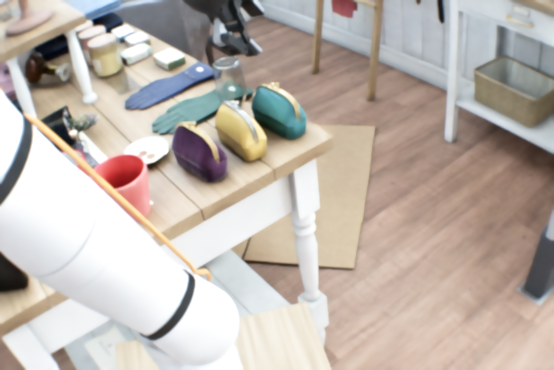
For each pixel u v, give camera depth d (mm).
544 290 1606
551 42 1672
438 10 2435
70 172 366
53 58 1663
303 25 3449
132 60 1518
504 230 1907
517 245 1839
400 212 2053
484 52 2403
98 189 403
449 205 2050
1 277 831
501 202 2026
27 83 1548
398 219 2024
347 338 1636
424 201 2085
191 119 1211
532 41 2136
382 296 1750
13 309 823
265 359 847
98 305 421
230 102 1055
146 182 945
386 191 2157
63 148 383
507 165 2197
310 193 1202
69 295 403
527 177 2121
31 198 324
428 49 2700
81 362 1418
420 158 2299
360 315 1700
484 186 2111
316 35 2854
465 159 2260
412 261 1853
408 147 2369
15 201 313
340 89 2826
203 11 625
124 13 2197
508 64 2230
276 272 1887
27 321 836
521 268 1753
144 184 936
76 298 409
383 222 2021
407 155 2325
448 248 1877
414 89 2757
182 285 485
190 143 1021
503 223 1936
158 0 2177
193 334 511
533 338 1519
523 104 1976
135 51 1527
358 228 2002
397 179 2207
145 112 1284
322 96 2787
